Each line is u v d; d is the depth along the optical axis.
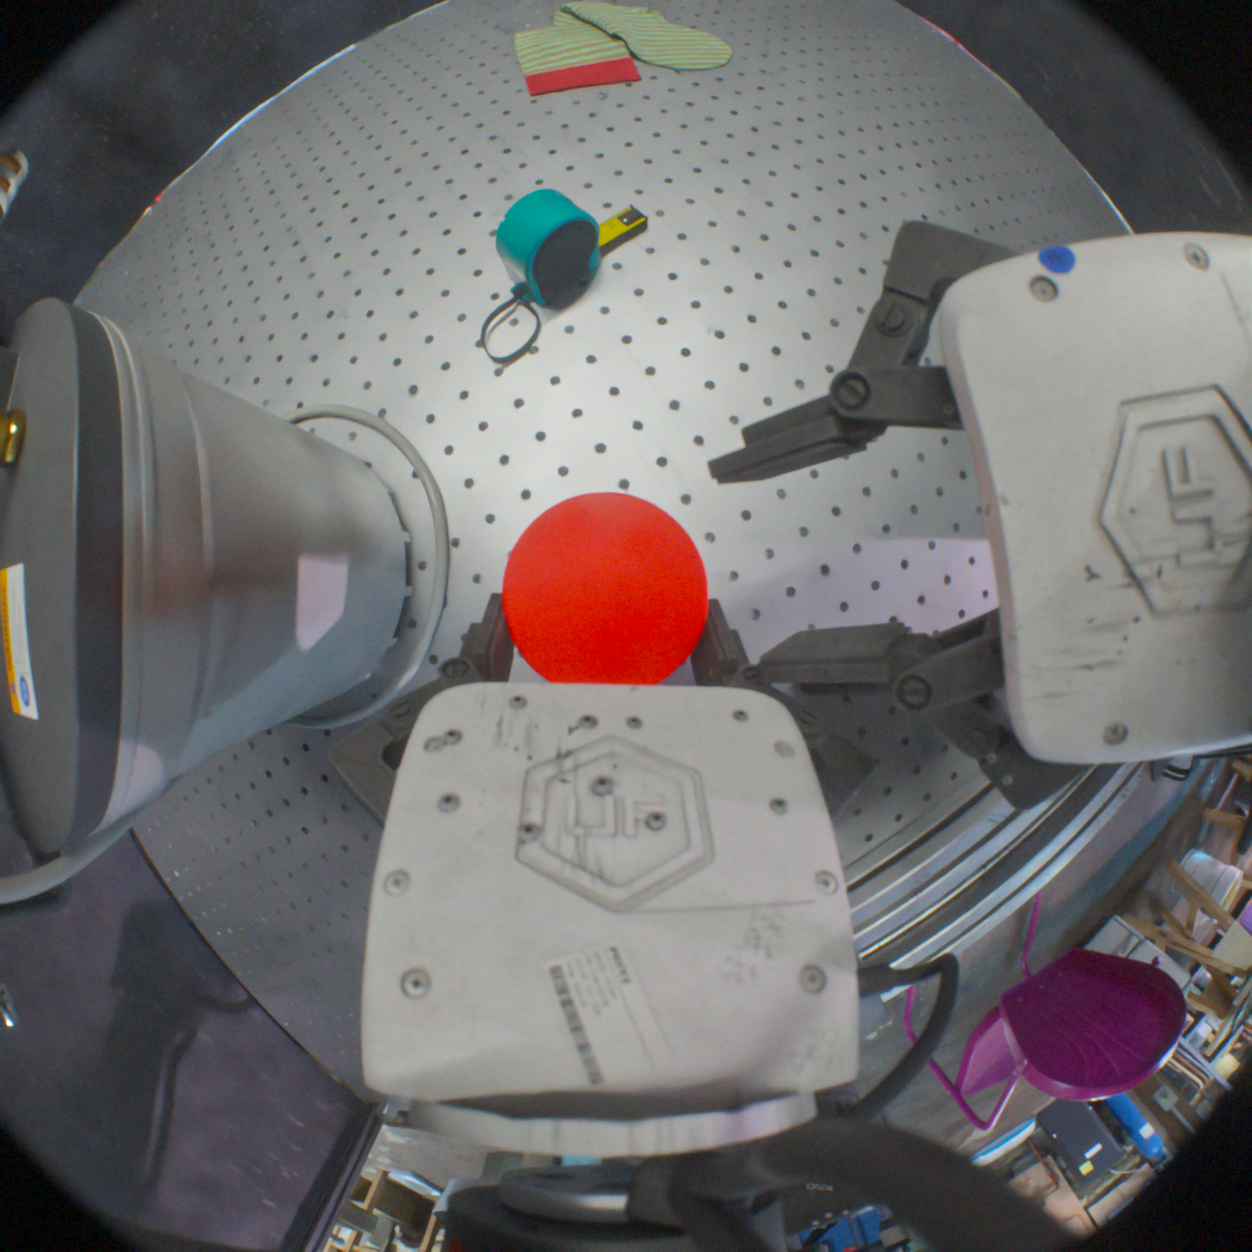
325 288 0.257
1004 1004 0.743
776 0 0.196
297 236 0.254
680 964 0.064
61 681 0.064
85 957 0.190
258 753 0.290
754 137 0.228
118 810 0.090
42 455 0.060
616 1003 0.059
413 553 0.269
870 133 0.218
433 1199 1.479
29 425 0.060
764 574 0.259
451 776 0.096
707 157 0.233
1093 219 0.199
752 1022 0.056
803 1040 0.053
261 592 0.135
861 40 0.197
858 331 0.241
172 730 0.101
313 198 0.250
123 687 0.078
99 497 0.066
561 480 0.261
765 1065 0.050
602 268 0.247
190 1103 0.176
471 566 0.268
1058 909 1.074
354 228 0.251
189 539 0.097
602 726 0.109
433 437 0.263
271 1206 0.142
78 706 0.065
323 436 0.266
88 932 0.209
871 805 0.267
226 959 0.320
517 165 0.241
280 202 0.251
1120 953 0.837
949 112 0.203
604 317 0.250
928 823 0.254
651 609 0.169
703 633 0.177
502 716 0.111
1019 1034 0.618
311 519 0.165
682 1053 0.052
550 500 0.262
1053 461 0.055
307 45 0.195
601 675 0.172
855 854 0.270
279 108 0.238
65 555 0.061
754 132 0.227
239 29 0.125
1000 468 0.063
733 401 0.251
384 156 0.244
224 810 0.298
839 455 0.117
